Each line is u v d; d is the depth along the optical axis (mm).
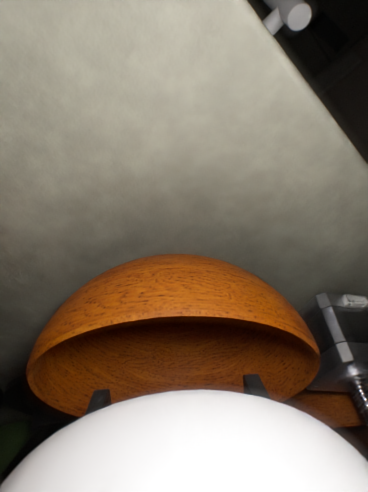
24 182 125
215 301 100
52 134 111
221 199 136
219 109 108
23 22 88
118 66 97
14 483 51
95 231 146
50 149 115
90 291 114
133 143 115
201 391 62
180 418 52
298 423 55
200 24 90
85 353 168
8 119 107
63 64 96
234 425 51
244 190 133
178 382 191
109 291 108
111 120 109
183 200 135
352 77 882
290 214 144
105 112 107
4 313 191
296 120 112
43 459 53
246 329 174
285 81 102
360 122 793
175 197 134
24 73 97
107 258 160
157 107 106
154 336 190
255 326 169
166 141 115
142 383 187
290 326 108
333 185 133
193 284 105
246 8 88
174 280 106
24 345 221
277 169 126
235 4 87
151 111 107
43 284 172
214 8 87
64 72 97
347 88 877
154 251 157
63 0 85
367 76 844
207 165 123
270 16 178
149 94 103
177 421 51
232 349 183
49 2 85
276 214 144
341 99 875
